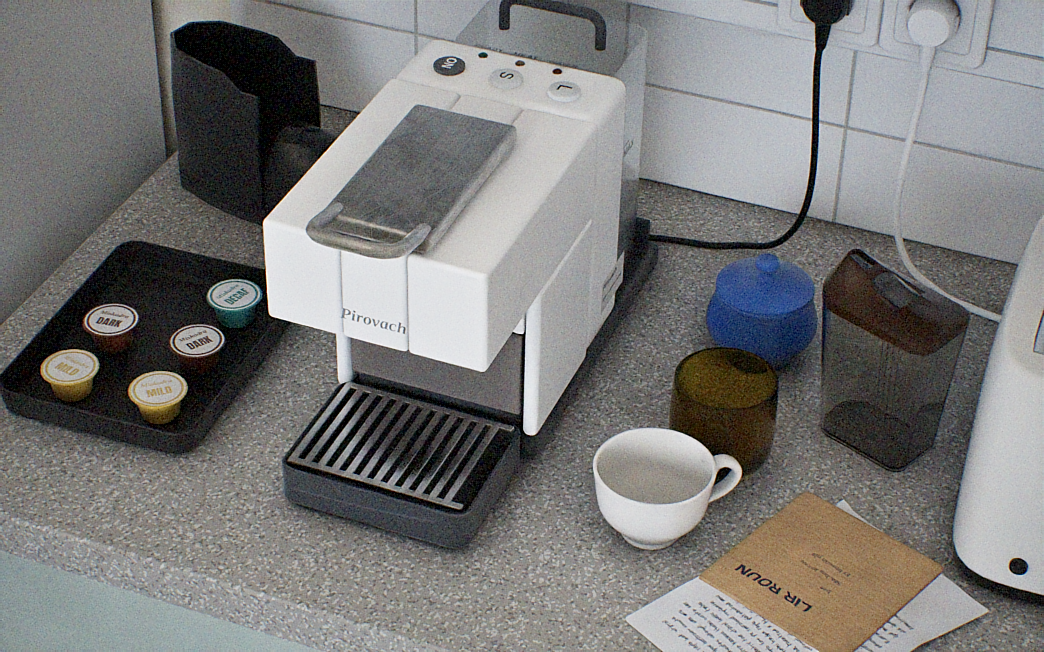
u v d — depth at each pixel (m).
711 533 1.598
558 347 1.630
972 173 1.841
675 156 1.947
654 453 1.606
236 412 1.701
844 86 1.841
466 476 1.577
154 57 2.072
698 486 1.593
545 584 1.552
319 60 2.039
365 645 1.527
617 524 1.556
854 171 1.885
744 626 1.520
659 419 1.702
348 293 1.483
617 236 1.709
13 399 1.675
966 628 1.524
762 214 1.933
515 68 1.639
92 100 1.983
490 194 1.505
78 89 1.954
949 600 1.545
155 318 1.791
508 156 1.544
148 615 1.668
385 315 1.482
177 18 2.084
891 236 1.909
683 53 1.883
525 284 1.513
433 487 1.617
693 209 1.938
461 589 1.547
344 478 1.576
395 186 1.482
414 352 1.491
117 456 1.656
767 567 1.564
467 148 1.522
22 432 1.677
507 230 1.471
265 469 1.647
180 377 1.688
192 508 1.611
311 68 1.885
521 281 1.502
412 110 1.562
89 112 1.983
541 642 1.506
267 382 1.731
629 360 1.762
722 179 1.942
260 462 1.654
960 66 1.726
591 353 1.725
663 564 1.571
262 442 1.672
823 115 1.865
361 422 1.676
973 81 1.792
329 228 1.460
